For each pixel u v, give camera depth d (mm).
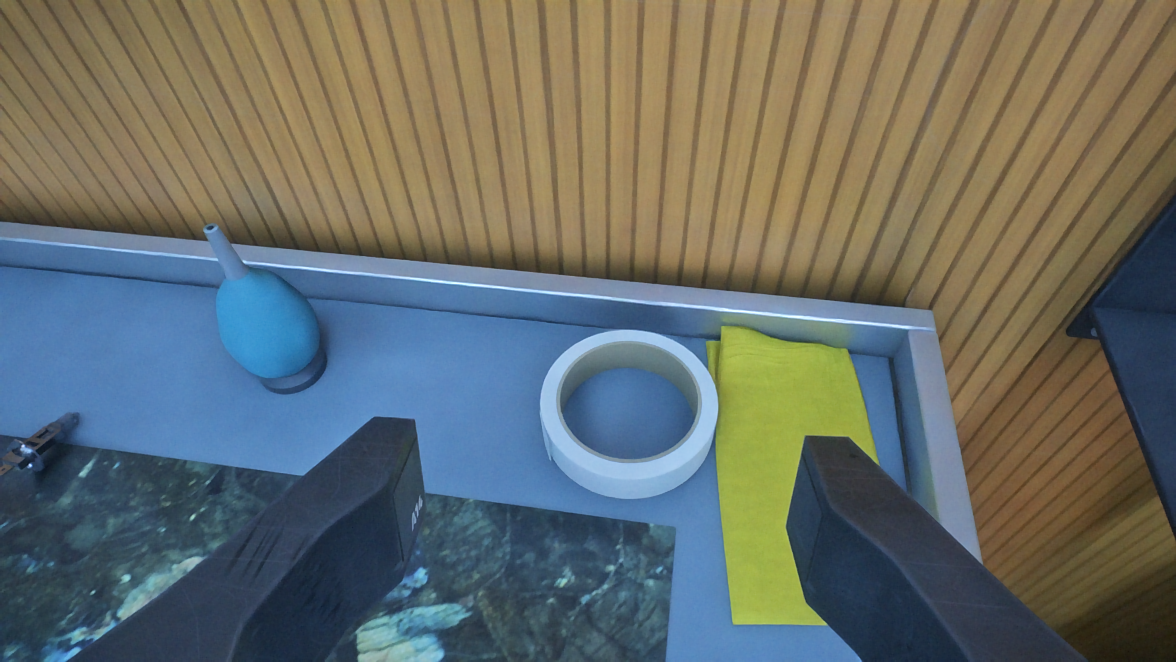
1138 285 401
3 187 503
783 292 460
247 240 506
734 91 354
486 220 452
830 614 130
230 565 110
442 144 410
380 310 476
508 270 457
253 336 388
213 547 373
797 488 144
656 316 445
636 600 349
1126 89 323
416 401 429
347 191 452
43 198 506
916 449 382
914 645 110
